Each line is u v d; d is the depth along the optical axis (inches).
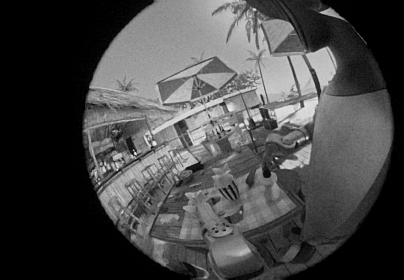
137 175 51.30
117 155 54.61
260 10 2.25
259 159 25.12
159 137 228.23
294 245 4.15
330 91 2.12
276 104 124.23
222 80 94.59
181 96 88.99
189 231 8.64
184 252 11.53
